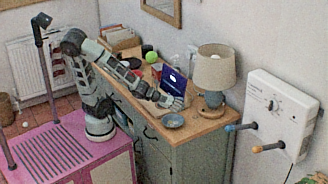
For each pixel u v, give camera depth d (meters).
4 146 1.707
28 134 2.064
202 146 1.898
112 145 1.971
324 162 1.483
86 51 1.607
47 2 3.114
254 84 1.619
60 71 3.265
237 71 1.851
